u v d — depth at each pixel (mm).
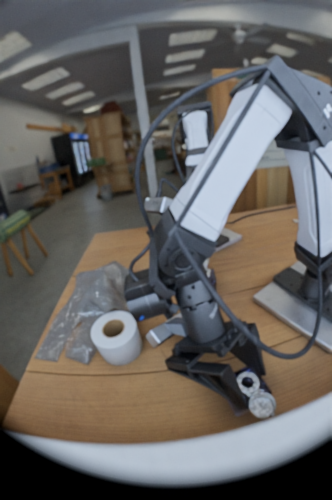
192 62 5714
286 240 618
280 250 571
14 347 1019
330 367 222
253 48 5121
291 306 350
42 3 1660
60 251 2390
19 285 1717
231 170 212
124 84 6320
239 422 185
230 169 212
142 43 3749
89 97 6501
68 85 4765
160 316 402
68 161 6410
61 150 6258
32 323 1250
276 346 289
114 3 2180
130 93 7202
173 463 62
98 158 4257
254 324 264
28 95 4291
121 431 186
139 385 257
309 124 187
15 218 1891
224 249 629
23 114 4537
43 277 1850
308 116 181
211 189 214
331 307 309
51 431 173
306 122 194
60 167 6441
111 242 771
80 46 2750
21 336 1119
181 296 257
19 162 4372
